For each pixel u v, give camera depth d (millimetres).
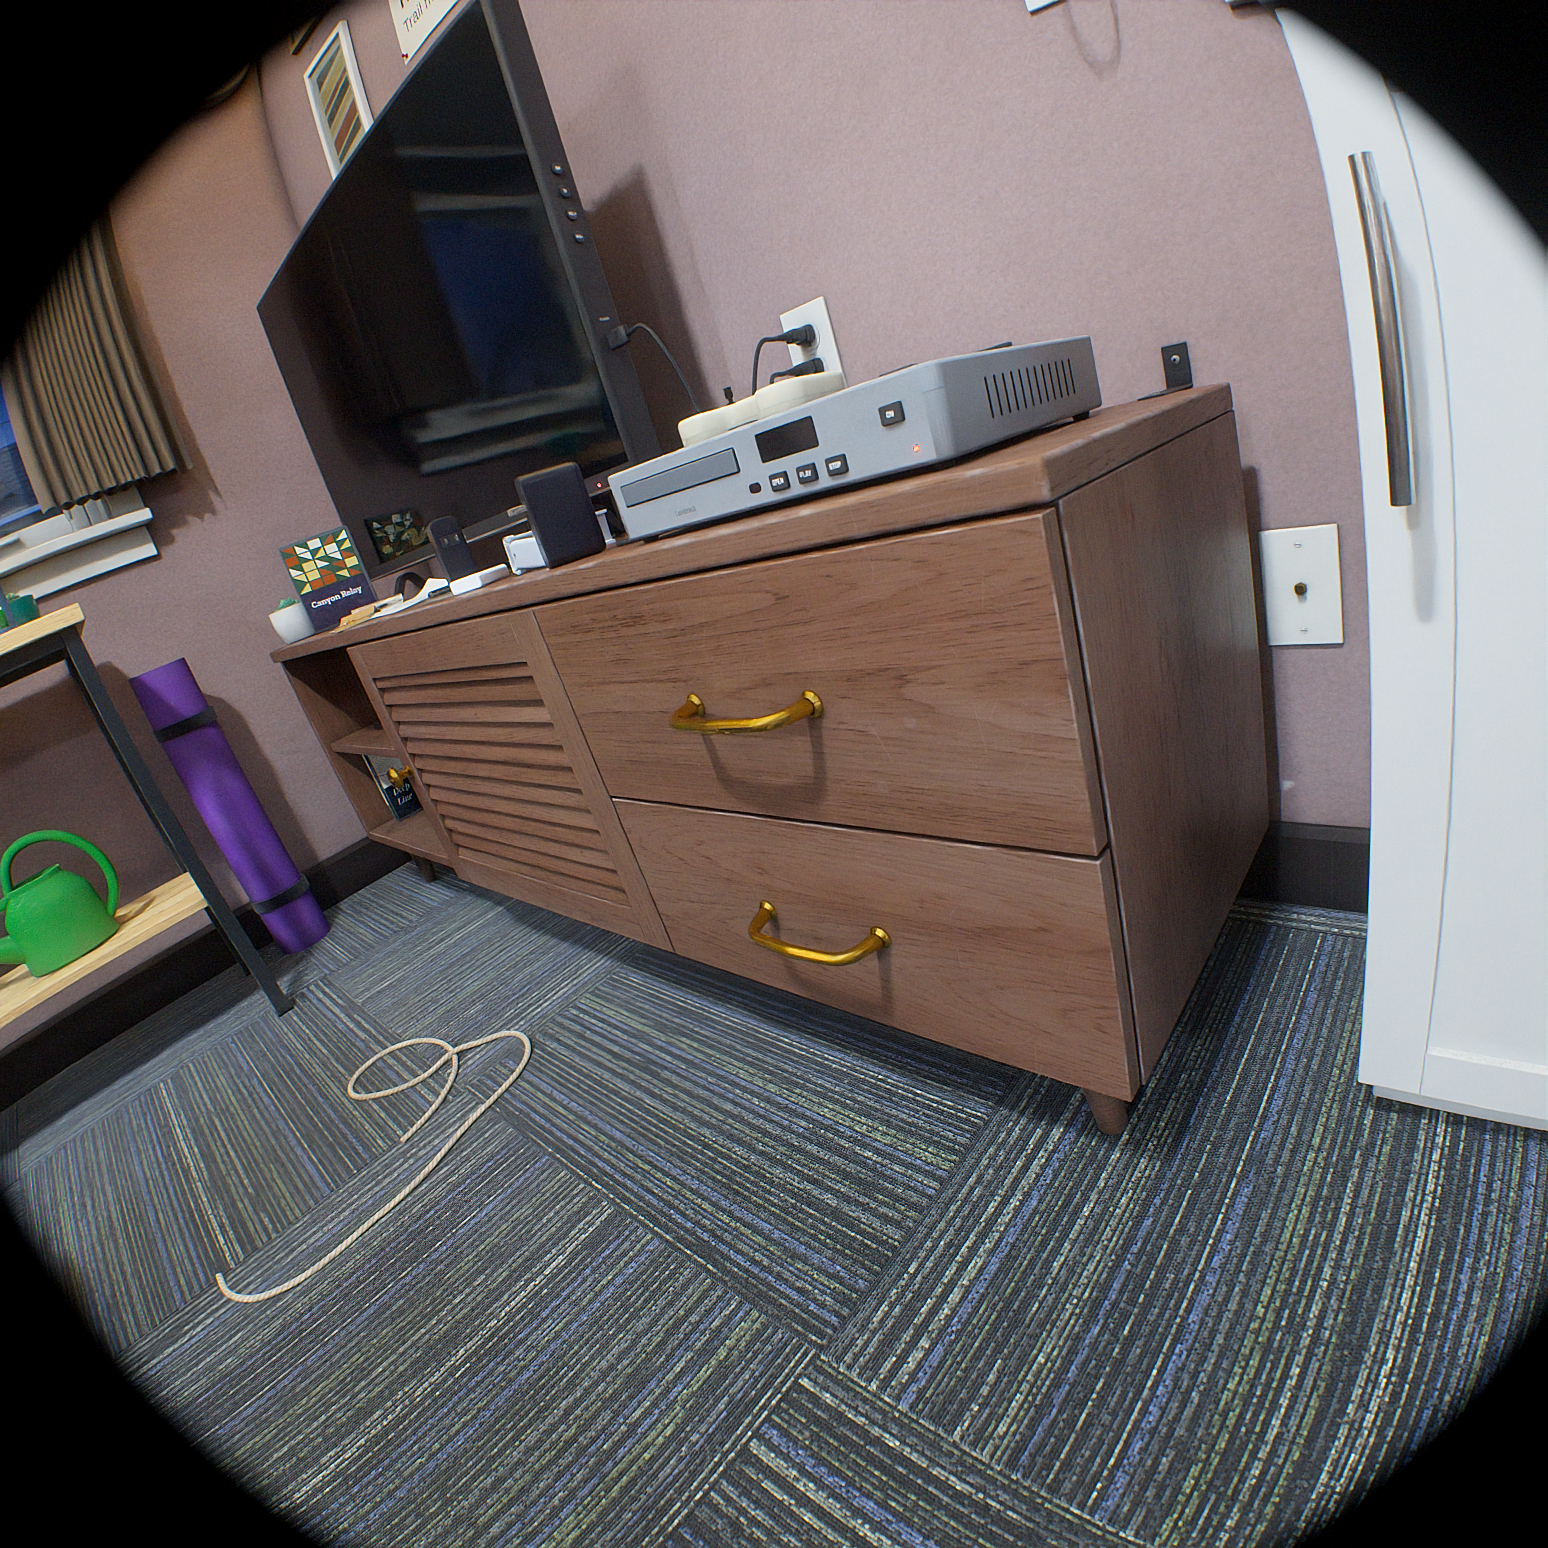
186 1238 821
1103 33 583
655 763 713
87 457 1222
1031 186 689
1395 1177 537
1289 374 636
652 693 664
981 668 444
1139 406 566
